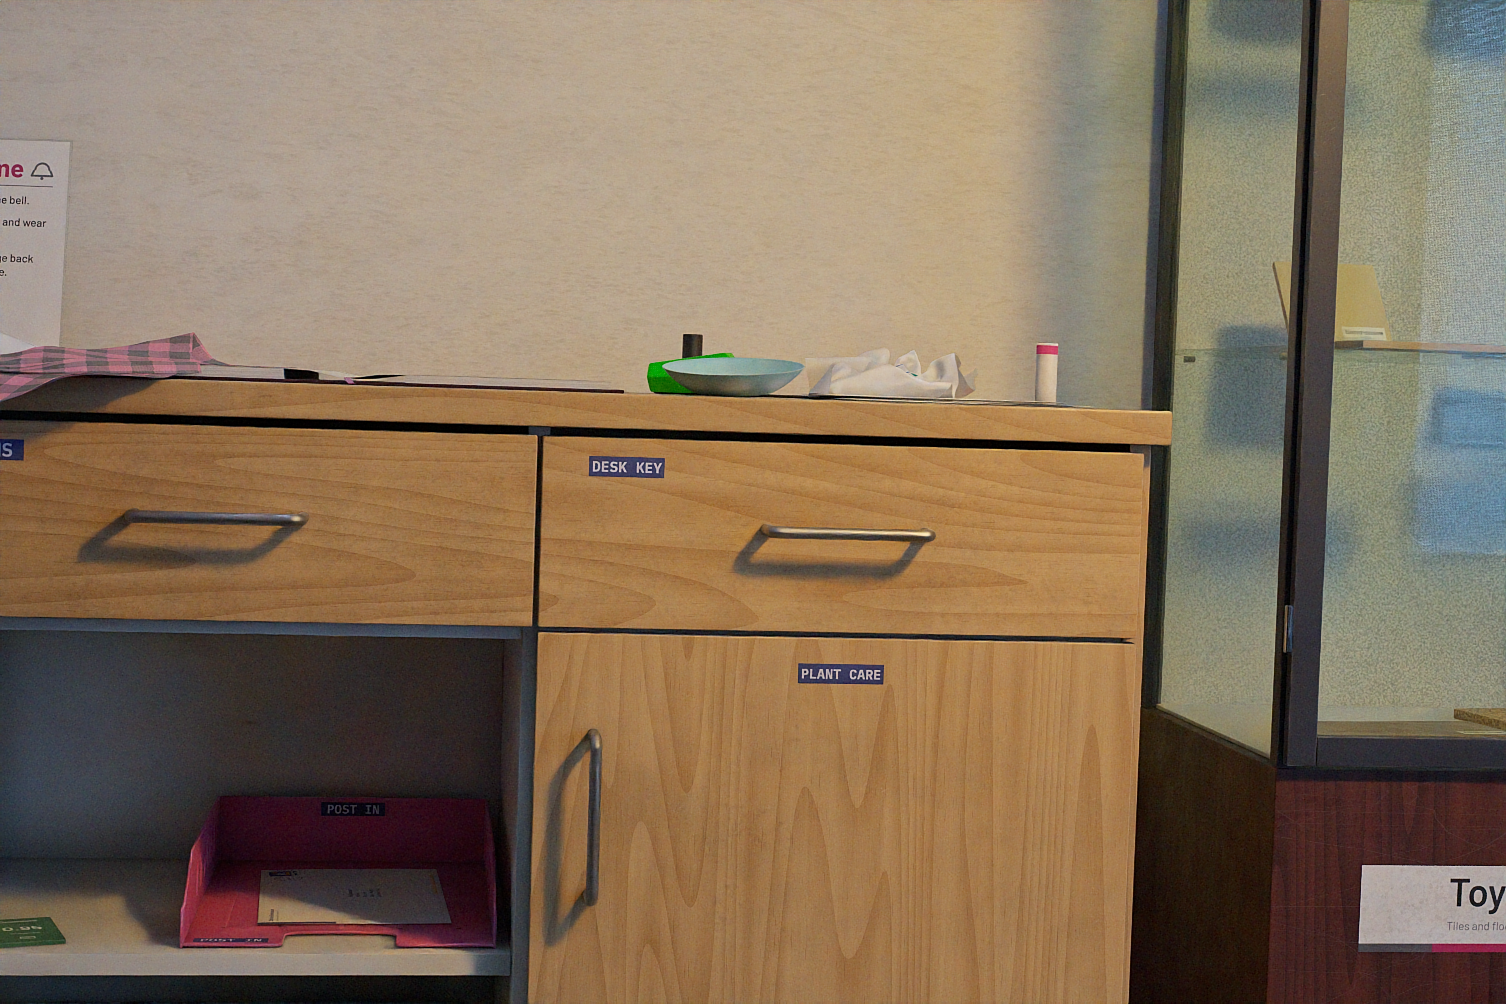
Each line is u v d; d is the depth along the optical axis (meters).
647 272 2.374
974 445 2.400
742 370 2.047
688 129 2.372
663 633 1.940
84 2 2.290
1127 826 1.989
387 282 2.342
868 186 2.399
